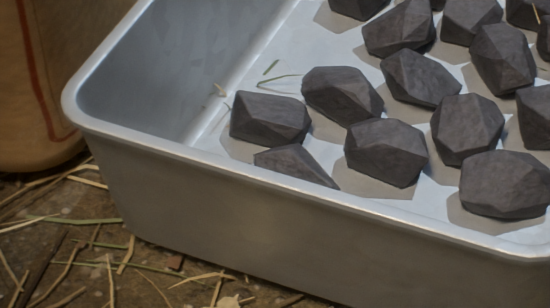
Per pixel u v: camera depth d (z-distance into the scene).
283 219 0.634
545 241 0.705
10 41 0.669
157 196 0.664
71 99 0.645
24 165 0.730
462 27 0.798
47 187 0.742
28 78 0.690
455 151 0.729
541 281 0.602
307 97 0.767
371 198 0.728
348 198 0.599
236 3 0.783
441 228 0.586
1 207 0.738
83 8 0.703
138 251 0.716
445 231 0.585
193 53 0.749
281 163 0.716
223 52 0.781
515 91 0.757
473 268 0.603
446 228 0.586
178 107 0.746
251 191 0.626
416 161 0.722
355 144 0.725
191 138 0.760
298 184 0.605
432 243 0.600
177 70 0.737
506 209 0.705
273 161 0.717
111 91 0.680
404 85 0.765
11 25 0.663
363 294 0.659
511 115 0.772
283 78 0.795
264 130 0.743
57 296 0.694
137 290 0.698
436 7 0.833
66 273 0.705
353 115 0.755
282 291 0.697
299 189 0.603
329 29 0.826
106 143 0.644
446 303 0.635
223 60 0.783
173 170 0.639
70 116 0.638
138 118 0.710
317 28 0.827
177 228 0.681
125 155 0.646
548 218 0.717
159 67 0.718
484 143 0.726
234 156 0.751
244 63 0.803
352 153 0.728
